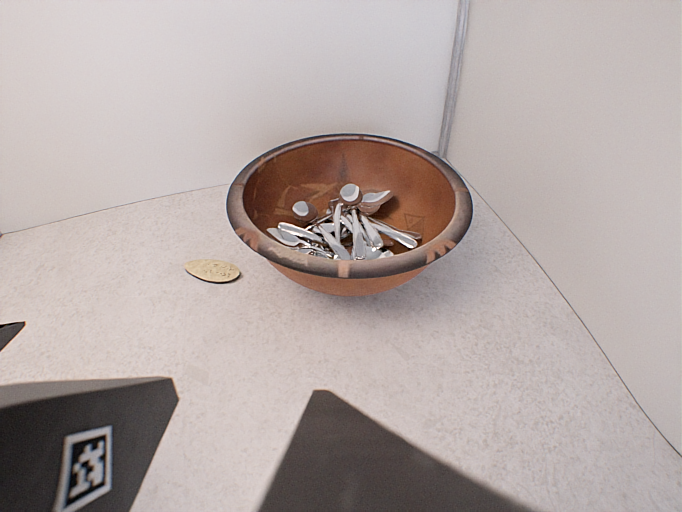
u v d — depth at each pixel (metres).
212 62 0.657
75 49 0.541
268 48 0.671
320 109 0.800
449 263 0.674
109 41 0.554
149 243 0.711
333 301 0.607
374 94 0.807
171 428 0.437
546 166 0.597
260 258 0.680
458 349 0.538
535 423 0.442
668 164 0.356
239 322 0.573
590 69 0.436
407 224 0.686
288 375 0.507
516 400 0.471
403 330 0.565
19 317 0.552
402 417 0.461
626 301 0.460
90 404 0.062
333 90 0.775
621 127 0.413
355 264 0.440
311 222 0.654
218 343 0.543
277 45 0.671
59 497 0.050
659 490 0.357
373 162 0.720
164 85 0.657
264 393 0.485
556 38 0.480
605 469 0.379
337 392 0.489
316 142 0.686
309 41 0.682
